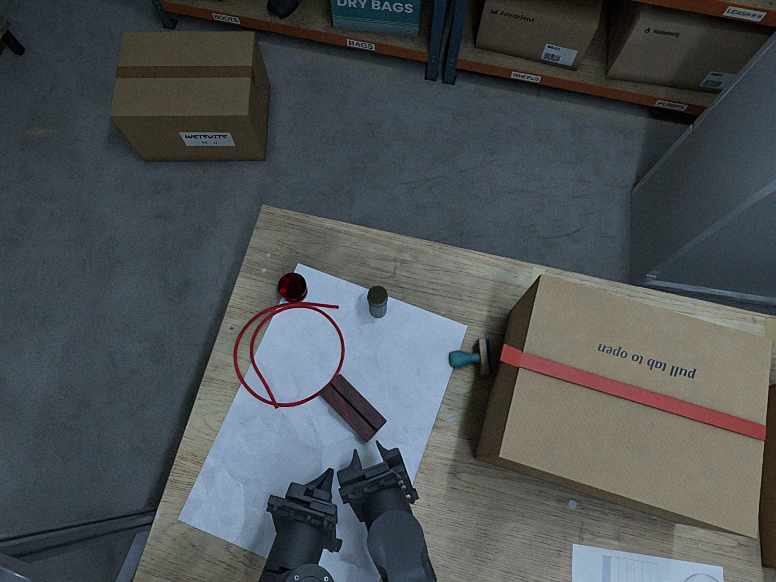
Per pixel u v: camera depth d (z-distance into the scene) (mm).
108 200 1811
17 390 1608
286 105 1938
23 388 1610
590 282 883
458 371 835
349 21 1848
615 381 654
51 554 937
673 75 1767
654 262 1581
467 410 816
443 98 1954
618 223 1800
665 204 1568
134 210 1800
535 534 762
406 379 829
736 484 621
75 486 1524
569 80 1825
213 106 1627
